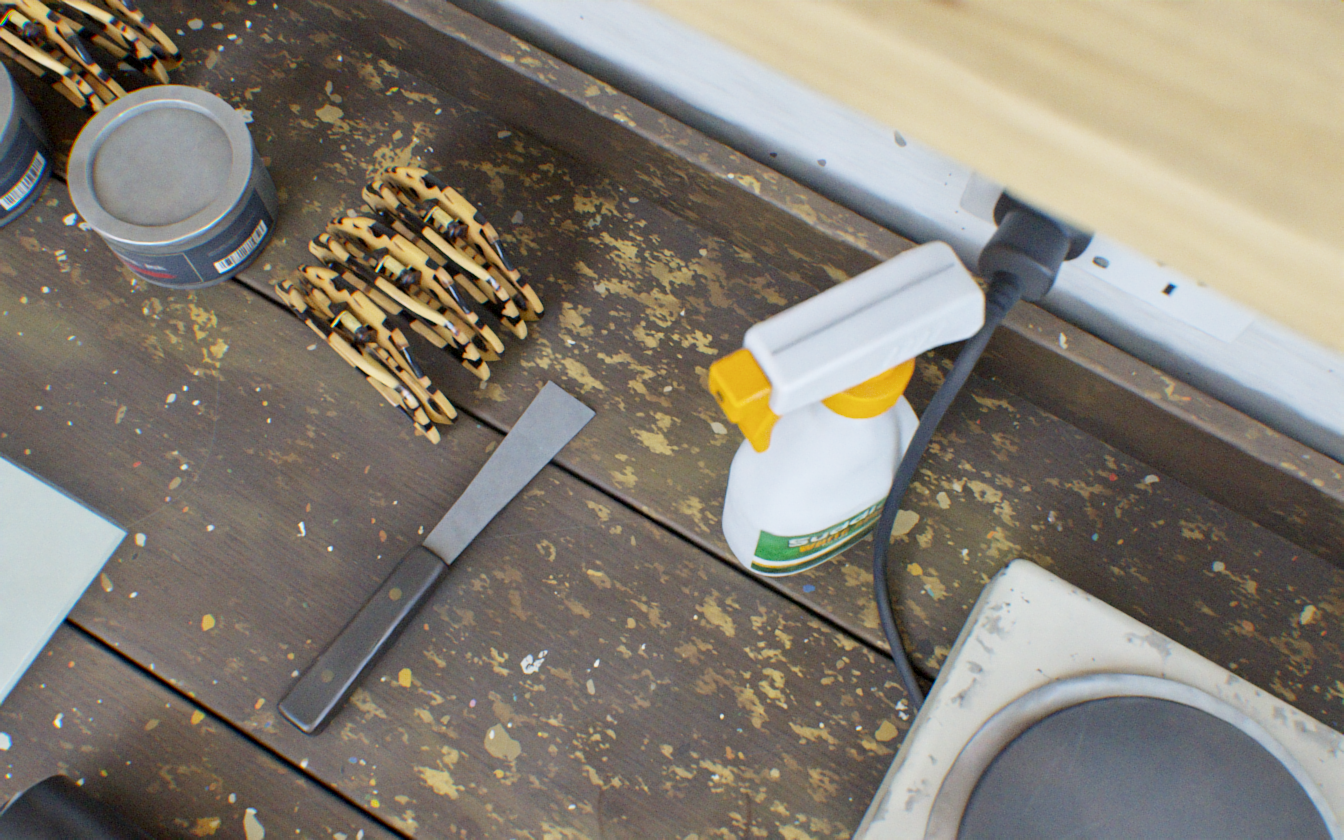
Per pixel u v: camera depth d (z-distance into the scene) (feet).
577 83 2.013
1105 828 1.608
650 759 1.869
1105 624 1.749
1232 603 1.955
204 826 1.832
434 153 2.195
